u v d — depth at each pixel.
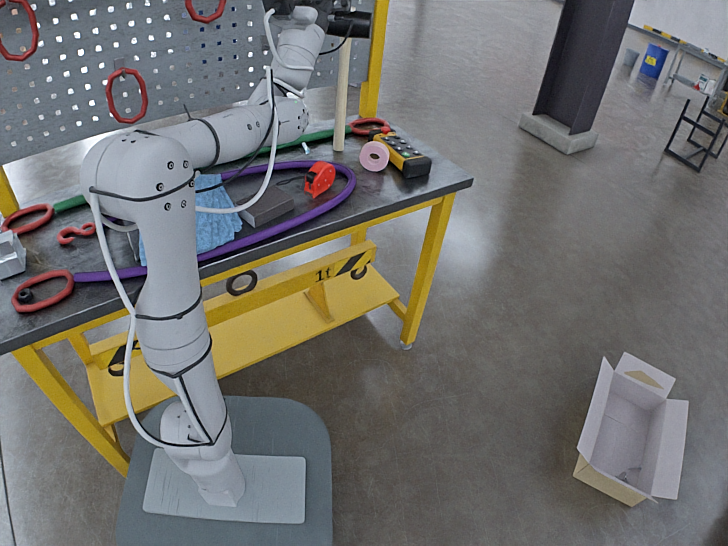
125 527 0.713
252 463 0.855
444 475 1.161
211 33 0.829
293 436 0.925
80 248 0.721
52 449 1.061
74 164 2.280
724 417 1.312
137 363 1.163
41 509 0.918
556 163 2.771
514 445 1.243
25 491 0.943
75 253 0.709
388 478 1.146
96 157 0.362
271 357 1.429
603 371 1.310
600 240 2.128
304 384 1.363
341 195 0.883
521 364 1.487
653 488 1.016
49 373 0.666
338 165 0.976
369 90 1.167
